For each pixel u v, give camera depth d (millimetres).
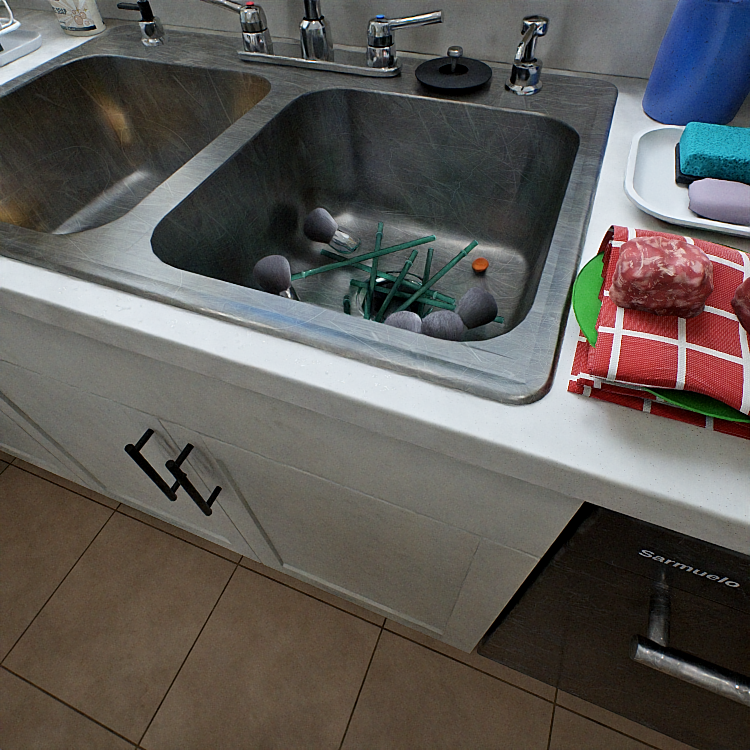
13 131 715
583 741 945
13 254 460
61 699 1017
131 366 505
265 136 609
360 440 433
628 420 330
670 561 387
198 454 645
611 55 649
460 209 735
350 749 950
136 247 461
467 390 348
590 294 382
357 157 737
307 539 794
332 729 970
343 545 739
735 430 319
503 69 679
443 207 743
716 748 794
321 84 673
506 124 623
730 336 327
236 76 716
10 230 485
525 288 681
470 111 628
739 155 464
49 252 460
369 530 638
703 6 491
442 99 632
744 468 306
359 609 1104
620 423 329
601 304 377
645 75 651
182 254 526
